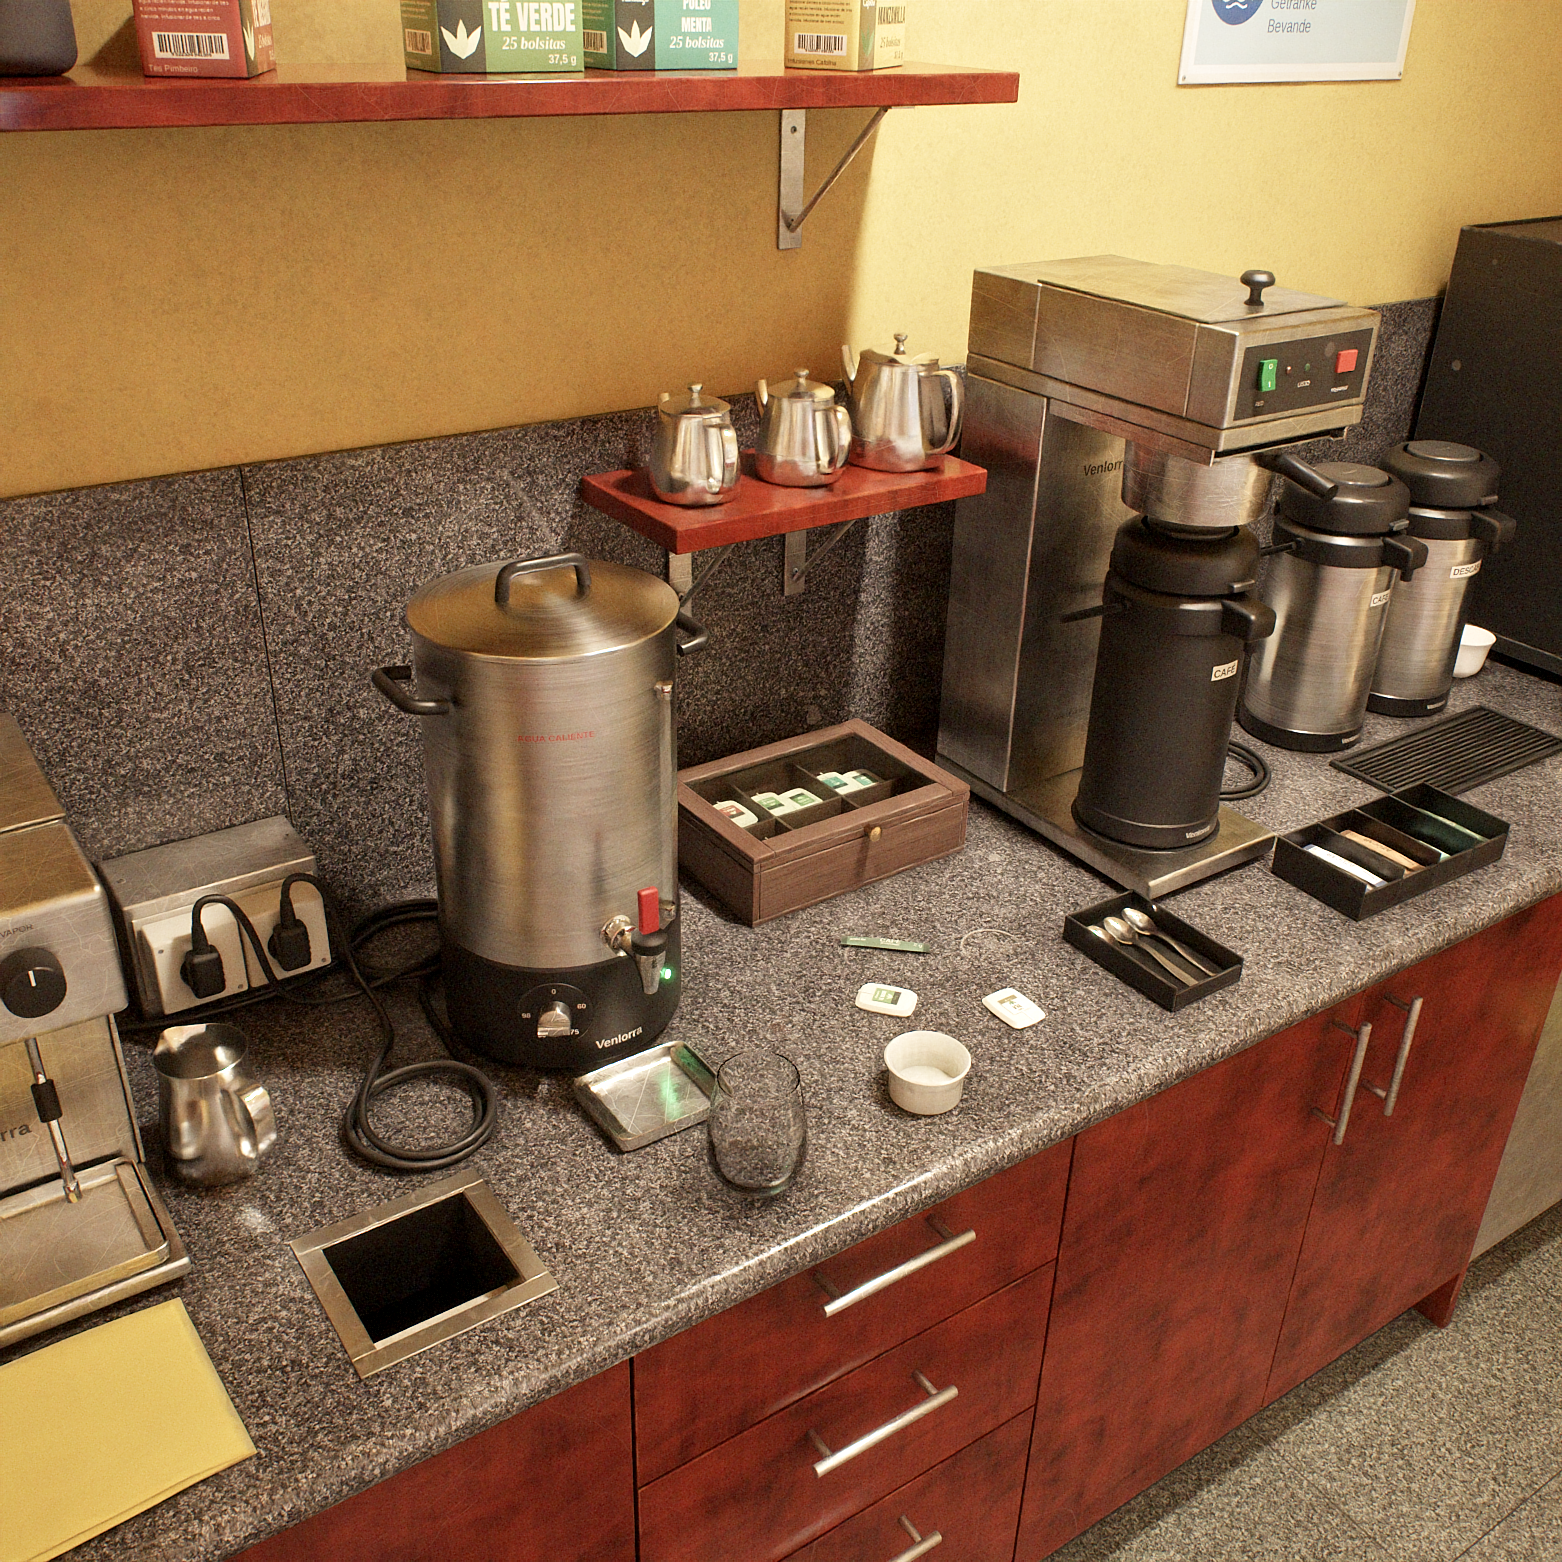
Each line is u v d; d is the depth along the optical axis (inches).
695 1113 54.18
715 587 70.72
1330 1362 90.46
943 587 79.06
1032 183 72.35
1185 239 79.54
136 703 57.49
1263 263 83.64
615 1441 50.84
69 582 54.37
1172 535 64.45
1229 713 67.81
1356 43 80.57
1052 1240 61.85
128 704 57.33
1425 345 94.23
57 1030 42.46
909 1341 58.78
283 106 44.54
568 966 54.38
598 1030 55.98
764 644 73.76
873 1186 52.04
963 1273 59.01
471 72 49.93
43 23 43.04
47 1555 39.10
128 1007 59.64
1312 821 75.38
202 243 52.81
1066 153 72.78
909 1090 54.99
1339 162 83.86
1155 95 74.48
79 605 54.88
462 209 57.45
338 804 64.08
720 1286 48.25
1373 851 69.03
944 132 68.36
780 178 64.39
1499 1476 83.87
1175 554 63.59
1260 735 82.97
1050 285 63.51
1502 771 80.07
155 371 53.60
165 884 57.69
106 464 53.92
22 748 48.05
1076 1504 73.15
